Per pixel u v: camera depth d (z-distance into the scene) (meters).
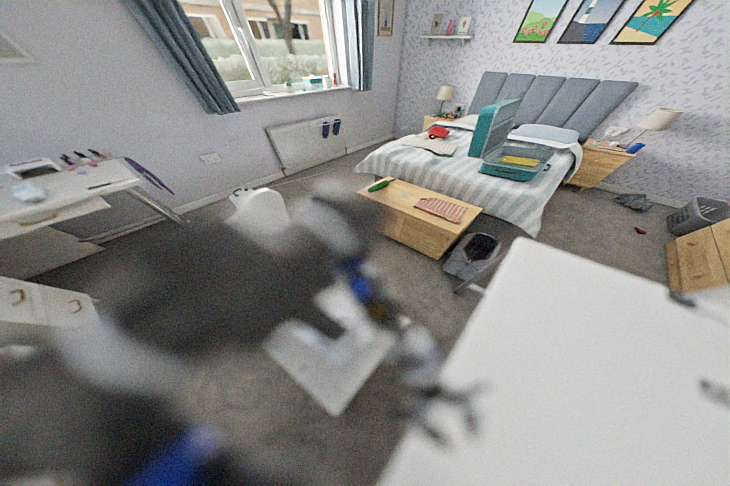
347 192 0.256
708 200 1.837
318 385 0.658
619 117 1.918
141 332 0.136
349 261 0.338
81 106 1.210
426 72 2.568
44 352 0.128
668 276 1.500
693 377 0.460
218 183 2.029
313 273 0.196
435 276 1.478
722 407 0.423
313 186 2.361
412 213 1.340
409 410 0.312
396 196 1.483
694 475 0.356
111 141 1.376
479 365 0.473
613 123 1.967
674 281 1.433
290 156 2.307
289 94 1.932
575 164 1.631
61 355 0.123
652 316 0.563
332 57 2.142
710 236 1.437
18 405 0.103
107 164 1.208
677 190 2.041
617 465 0.363
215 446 0.214
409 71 2.672
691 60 1.518
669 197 2.111
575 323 0.546
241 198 1.831
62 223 1.458
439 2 2.059
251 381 1.013
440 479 0.349
